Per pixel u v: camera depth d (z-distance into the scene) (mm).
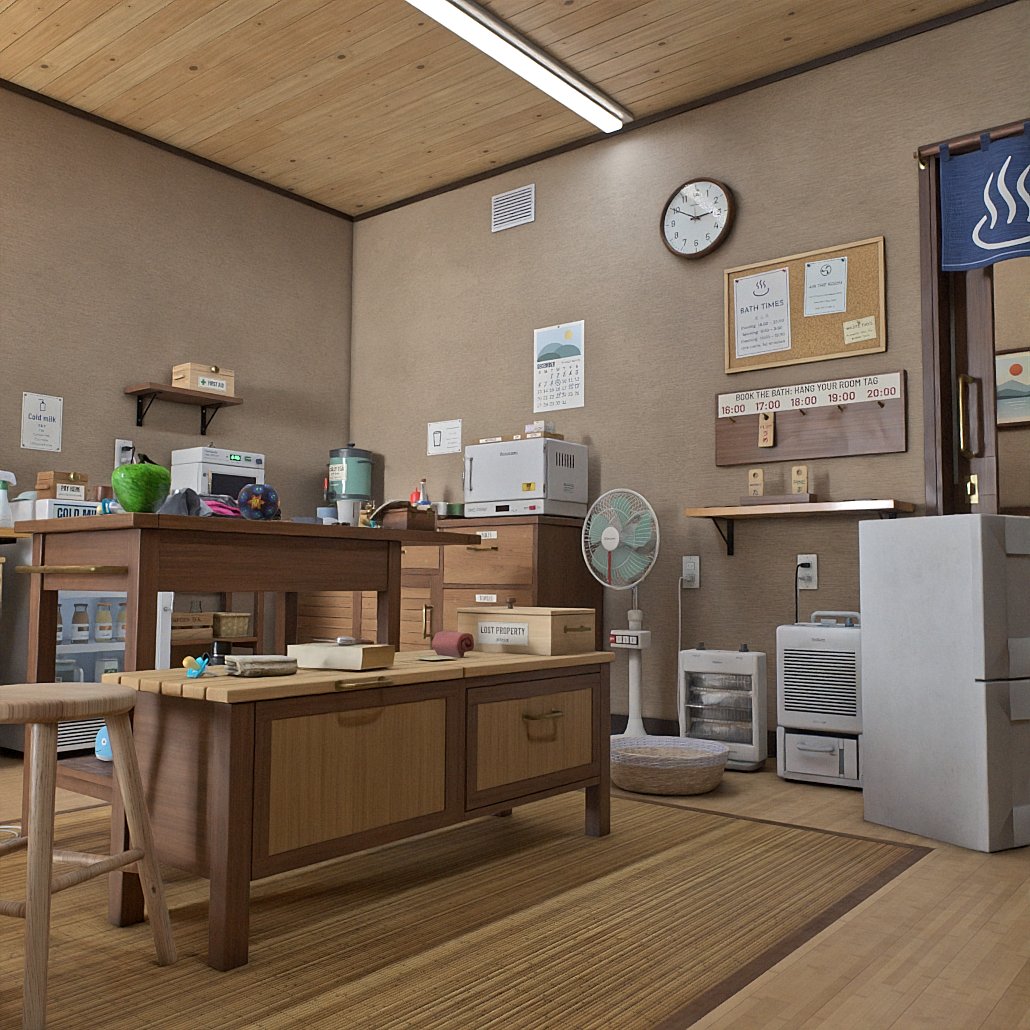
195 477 3926
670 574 3688
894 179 3242
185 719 1602
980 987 1448
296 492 4607
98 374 3860
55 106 3754
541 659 2126
